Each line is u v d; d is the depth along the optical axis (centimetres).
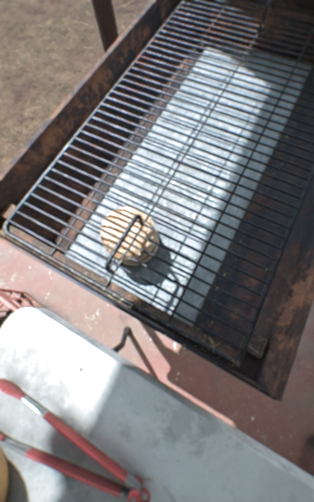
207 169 55.3
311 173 40.5
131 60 57.2
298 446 88.4
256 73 65.2
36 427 33.3
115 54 52.4
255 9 57.3
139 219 36.1
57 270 35.0
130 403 33.7
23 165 43.7
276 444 89.0
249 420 92.1
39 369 35.9
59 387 34.9
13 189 43.8
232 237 49.3
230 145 57.3
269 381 29.7
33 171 45.9
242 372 34.4
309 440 88.5
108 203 53.8
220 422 34.1
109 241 41.3
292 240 40.8
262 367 32.3
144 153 58.0
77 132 47.0
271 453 33.1
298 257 37.9
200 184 54.0
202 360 100.2
